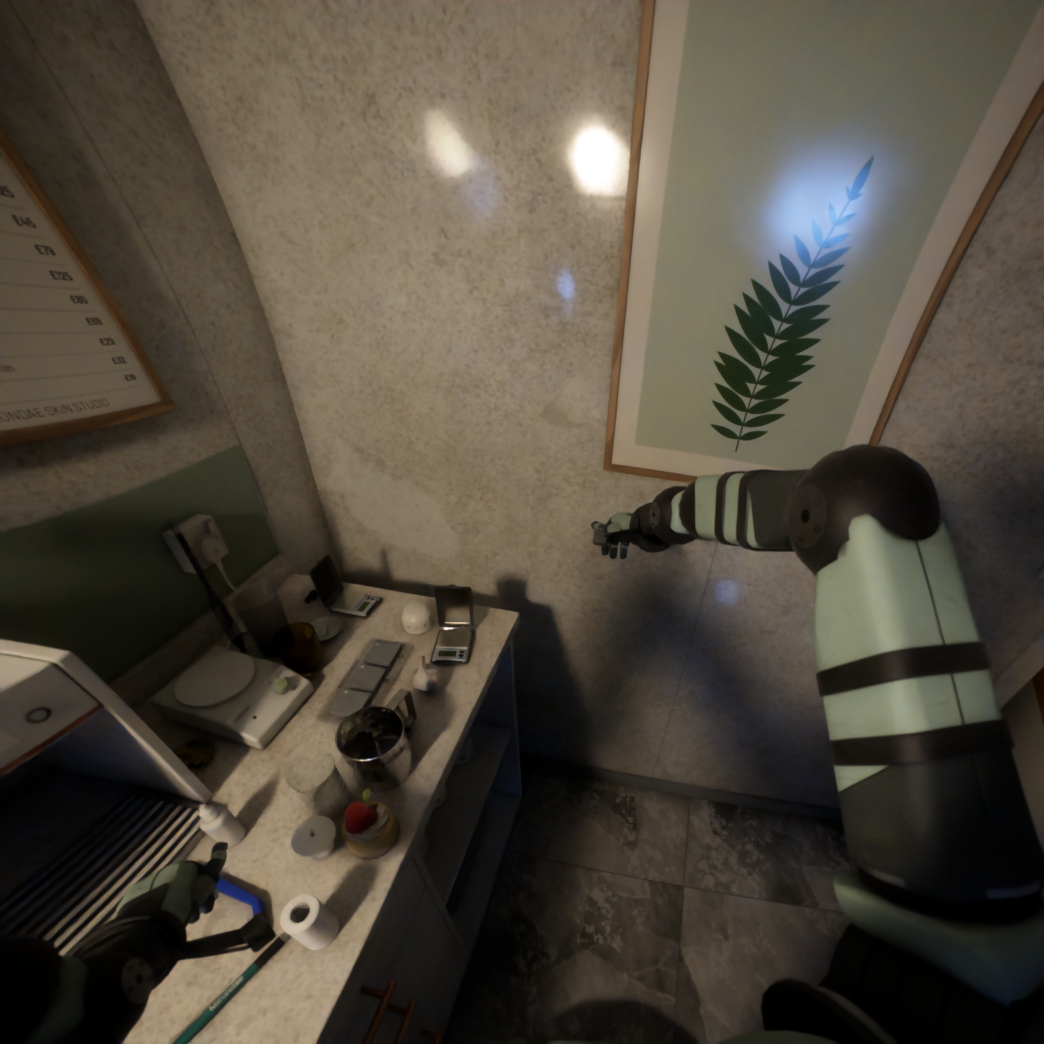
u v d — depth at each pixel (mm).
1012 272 686
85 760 645
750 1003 1243
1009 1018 193
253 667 807
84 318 649
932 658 229
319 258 843
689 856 1574
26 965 248
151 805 663
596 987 1256
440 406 994
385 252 818
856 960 246
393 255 819
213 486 882
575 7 611
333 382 996
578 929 1374
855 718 257
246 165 780
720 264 733
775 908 1447
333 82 698
